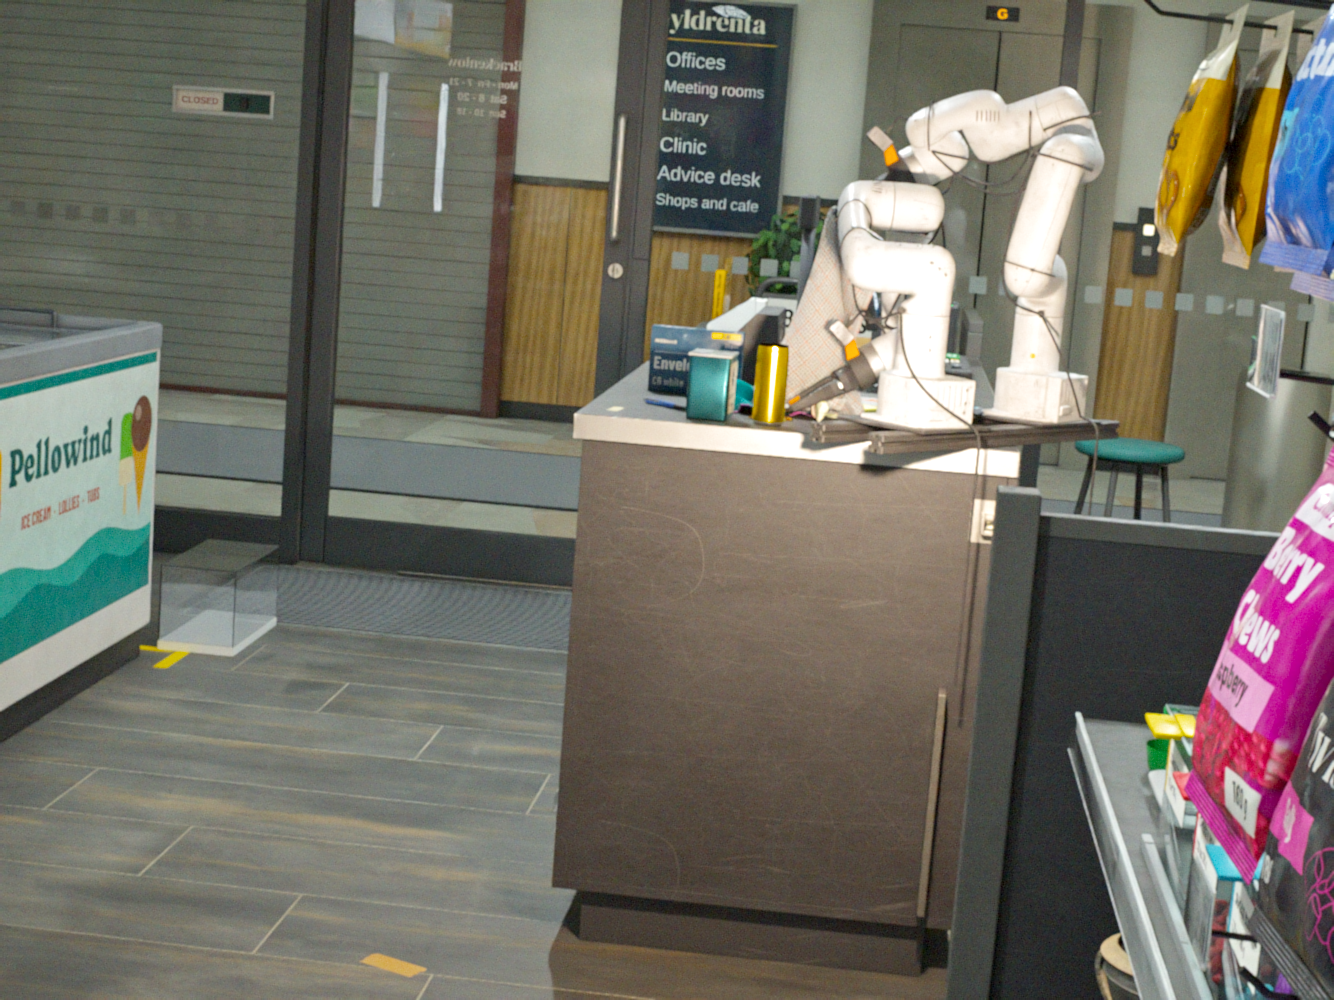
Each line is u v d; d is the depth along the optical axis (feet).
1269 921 3.080
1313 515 3.577
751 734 11.862
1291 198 3.385
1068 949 8.322
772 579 11.722
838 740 11.816
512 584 22.133
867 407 12.696
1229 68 6.379
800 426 11.835
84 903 12.200
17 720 15.421
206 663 17.899
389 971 11.564
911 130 12.084
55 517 15.582
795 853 11.936
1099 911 8.286
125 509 17.047
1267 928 3.078
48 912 12.016
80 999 10.860
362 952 11.803
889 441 10.916
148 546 17.678
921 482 11.559
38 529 15.280
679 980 11.756
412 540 22.126
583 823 12.039
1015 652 8.119
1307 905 2.795
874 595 11.676
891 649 11.710
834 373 12.084
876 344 11.970
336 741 15.894
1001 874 8.254
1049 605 8.132
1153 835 6.086
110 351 16.359
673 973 11.852
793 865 11.948
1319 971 2.756
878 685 11.747
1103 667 8.145
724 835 11.964
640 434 11.634
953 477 11.537
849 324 12.029
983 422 12.127
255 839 13.548
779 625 11.756
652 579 11.792
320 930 12.081
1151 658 8.121
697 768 11.923
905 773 11.804
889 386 11.282
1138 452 19.599
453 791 14.890
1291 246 3.490
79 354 15.729
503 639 19.577
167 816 13.860
